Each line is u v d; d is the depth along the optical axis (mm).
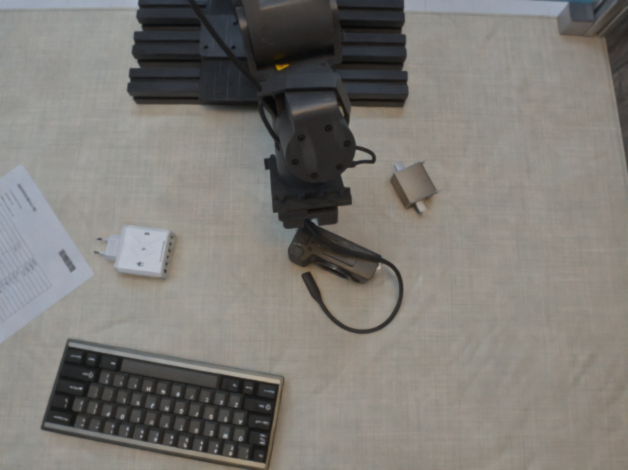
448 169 663
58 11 711
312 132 335
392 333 611
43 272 620
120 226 637
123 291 617
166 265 613
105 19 709
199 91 633
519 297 624
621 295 627
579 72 702
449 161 666
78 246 630
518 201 654
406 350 607
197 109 677
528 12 728
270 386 566
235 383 566
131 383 563
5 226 634
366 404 591
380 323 614
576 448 582
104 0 720
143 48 653
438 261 633
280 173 452
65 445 573
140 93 644
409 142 671
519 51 708
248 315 613
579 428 588
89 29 705
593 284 630
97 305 613
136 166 657
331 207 454
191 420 551
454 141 673
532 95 692
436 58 703
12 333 602
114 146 663
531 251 639
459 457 578
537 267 634
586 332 615
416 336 611
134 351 580
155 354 580
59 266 623
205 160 660
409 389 596
